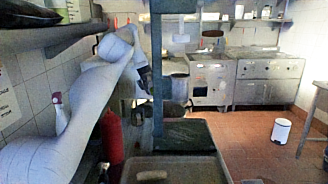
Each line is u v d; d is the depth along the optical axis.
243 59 2.716
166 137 0.894
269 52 3.231
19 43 0.346
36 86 0.800
